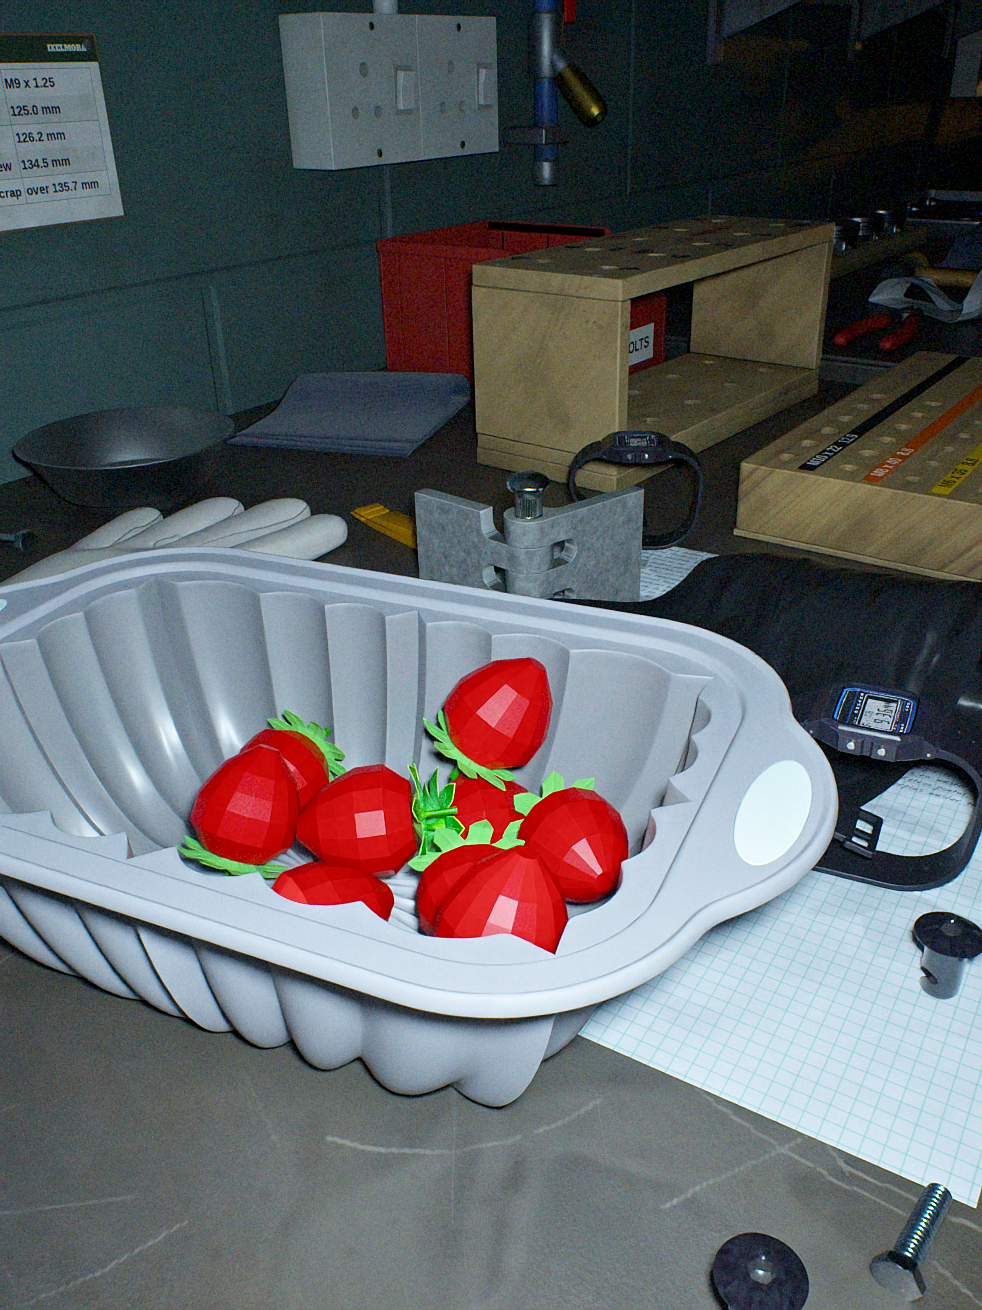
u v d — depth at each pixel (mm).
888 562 576
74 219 724
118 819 373
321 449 780
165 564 400
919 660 412
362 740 388
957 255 1441
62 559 549
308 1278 245
